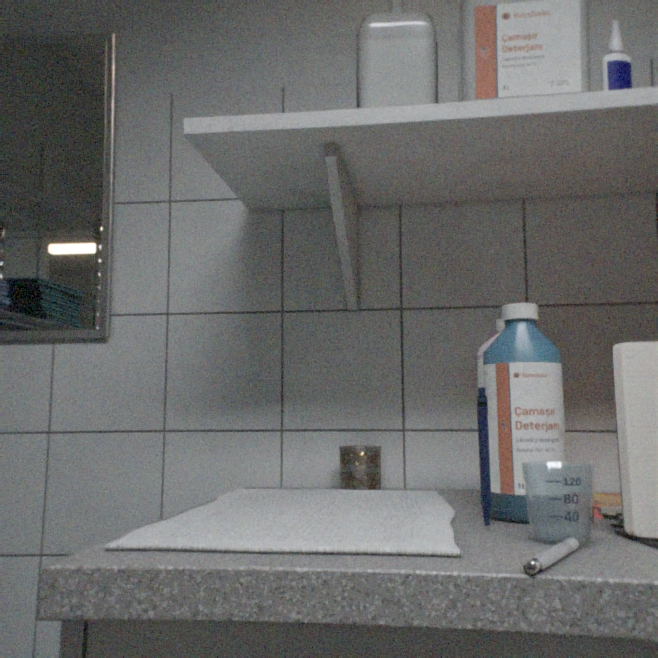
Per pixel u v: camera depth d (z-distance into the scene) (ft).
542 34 3.066
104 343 4.092
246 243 4.059
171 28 4.292
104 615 1.819
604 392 3.715
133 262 4.131
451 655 1.828
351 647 1.860
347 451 3.598
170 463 3.958
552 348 2.594
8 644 3.949
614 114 2.839
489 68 3.073
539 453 2.516
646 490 2.193
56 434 4.061
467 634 1.829
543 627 1.686
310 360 3.929
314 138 3.034
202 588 1.796
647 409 2.217
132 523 3.944
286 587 1.770
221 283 4.049
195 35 4.268
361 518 2.533
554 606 1.689
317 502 3.016
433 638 1.838
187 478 3.936
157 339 4.056
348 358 3.904
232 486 3.899
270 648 1.886
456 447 3.773
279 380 3.938
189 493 3.924
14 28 4.418
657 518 2.176
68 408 4.071
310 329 3.951
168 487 3.943
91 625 1.953
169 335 4.050
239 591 1.784
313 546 1.963
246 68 4.202
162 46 4.286
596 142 3.118
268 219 4.060
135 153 4.212
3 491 4.059
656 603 1.664
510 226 3.880
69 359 4.107
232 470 3.909
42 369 4.120
